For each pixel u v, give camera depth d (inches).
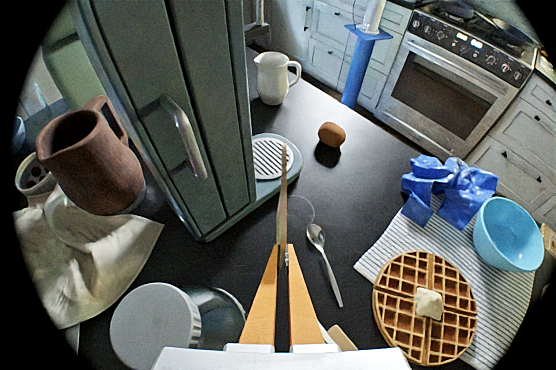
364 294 14.73
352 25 56.67
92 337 11.84
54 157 10.94
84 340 11.62
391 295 14.08
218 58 8.22
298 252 16.13
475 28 50.28
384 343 13.05
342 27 71.16
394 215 18.32
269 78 22.74
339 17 69.66
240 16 7.78
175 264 15.05
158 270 14.72
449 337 12.80
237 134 11.42
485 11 57.45
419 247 16.80
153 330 4.21
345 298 14.54
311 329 4.20
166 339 4.14
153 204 17.52
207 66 8.11
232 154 12.08
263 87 23.55
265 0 86.52
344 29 71.07
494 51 45.61
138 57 6.31
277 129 23.23
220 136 10.69
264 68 22.06
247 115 11.11
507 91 47.52
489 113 52.89
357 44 57.70
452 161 19.30
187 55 7.35
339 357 2.87
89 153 12.21
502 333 13.11
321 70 86.47
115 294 13.37
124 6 5.26
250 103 25.37
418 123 68.61
